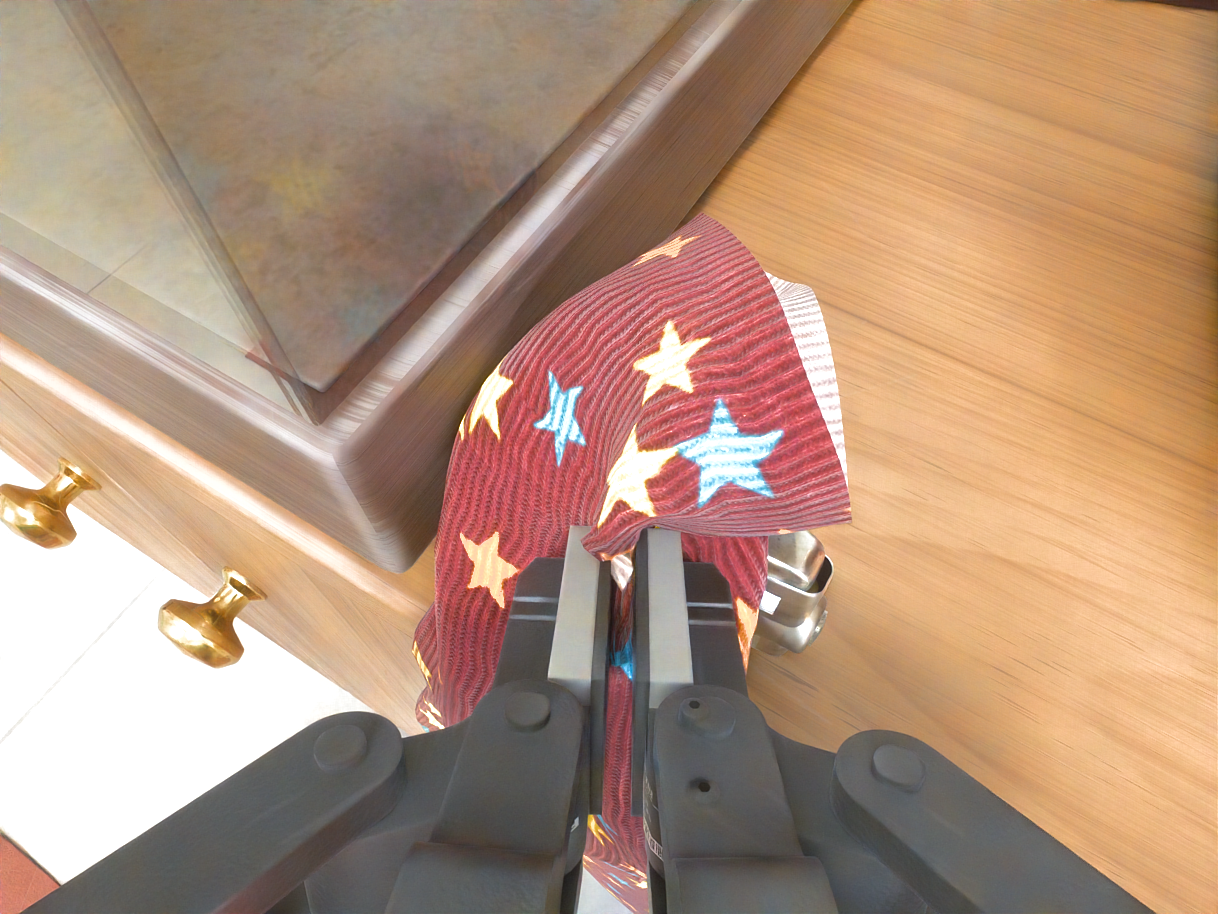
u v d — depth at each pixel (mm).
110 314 125
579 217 146
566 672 95
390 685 327
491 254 132
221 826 74
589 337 130
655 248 143
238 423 123
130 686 706
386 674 299
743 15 173
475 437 135
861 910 81
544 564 122
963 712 155
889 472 182
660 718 87
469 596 141
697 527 120
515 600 115
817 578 140
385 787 80
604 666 96
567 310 136
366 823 79
